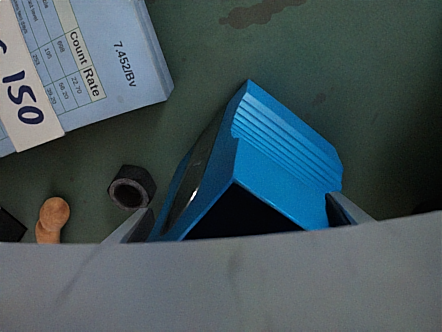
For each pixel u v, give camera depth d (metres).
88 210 0.261
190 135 0.216
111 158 0.231
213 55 0.186
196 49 0.185
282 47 0.179
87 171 0.239
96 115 0.182
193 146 0.216
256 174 0.110
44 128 0.189
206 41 0.182
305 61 0.182
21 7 0.147
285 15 0.169
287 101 0.197
